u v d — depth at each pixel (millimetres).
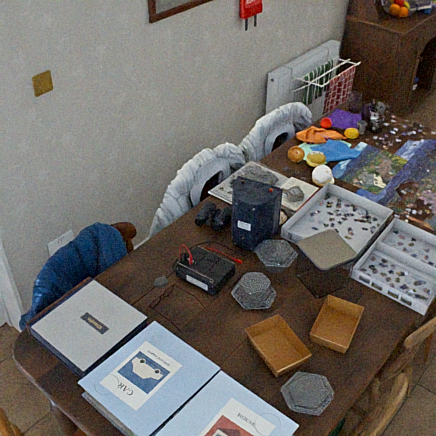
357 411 2269
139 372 1632
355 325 1862
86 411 1609
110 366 1649
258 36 3142
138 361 1663
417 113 4531
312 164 2547
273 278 2030
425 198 2397
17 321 2701
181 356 1677
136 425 1495
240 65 3131
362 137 2776
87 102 2373
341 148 2667
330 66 3591
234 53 3038
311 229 2233
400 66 3843
